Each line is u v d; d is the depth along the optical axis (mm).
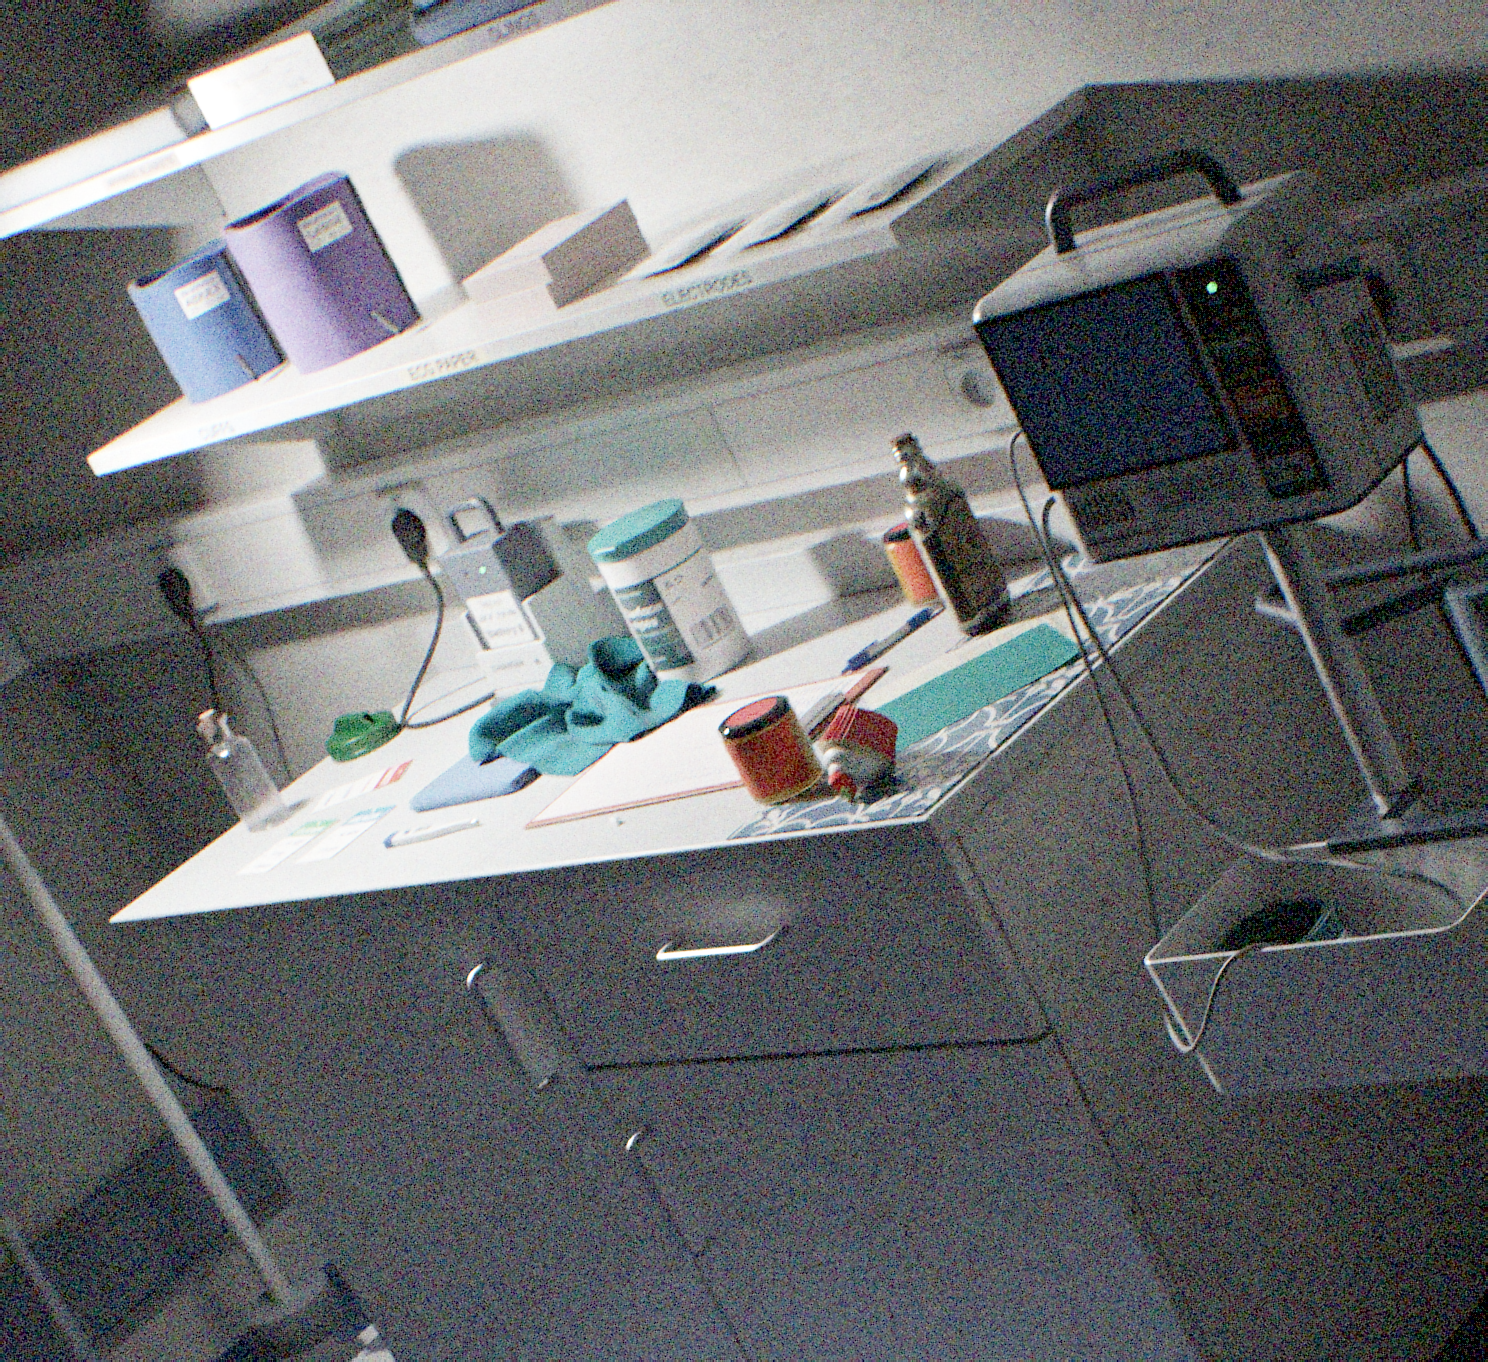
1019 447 3472
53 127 4038
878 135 3341
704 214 3463
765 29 3344
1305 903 2953
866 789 3127
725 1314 3655
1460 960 2716
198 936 3813
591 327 3281
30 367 4337
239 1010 3855
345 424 4051
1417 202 2966
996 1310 3379
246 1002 3837
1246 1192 3292
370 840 3696
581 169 3593
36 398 4367
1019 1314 3362
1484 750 3358
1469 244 2959
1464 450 3165
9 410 4415
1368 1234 3416
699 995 3355
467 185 3703
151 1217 4760
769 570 3758
